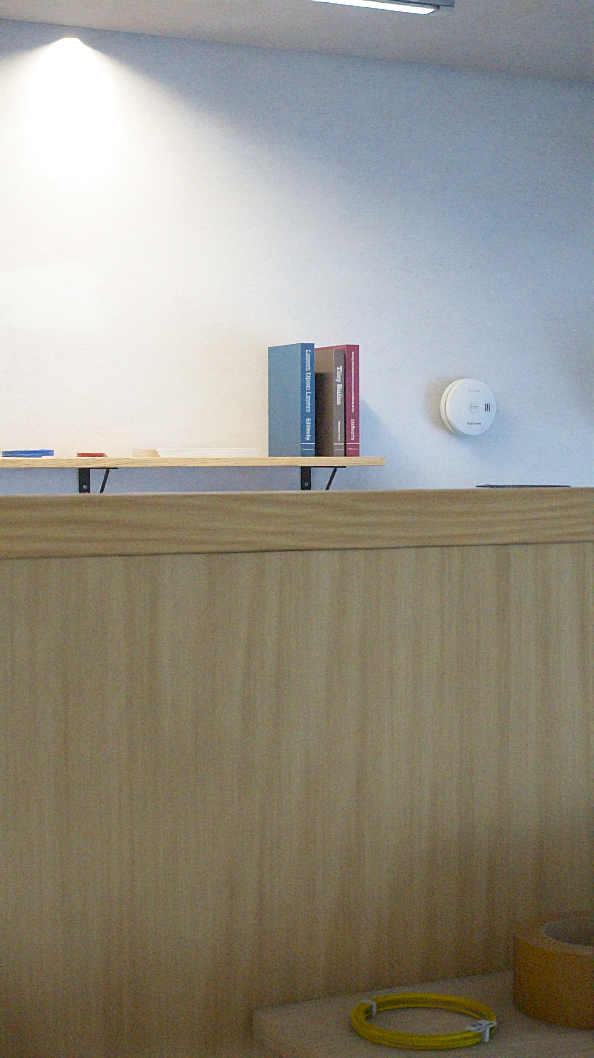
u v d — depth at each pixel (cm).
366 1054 107.7
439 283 399.5
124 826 112.4
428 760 122.0
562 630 126.5
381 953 121.0
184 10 348.0
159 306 370.3
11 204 355.5
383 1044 109.5
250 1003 116.8
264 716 116.4
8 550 108.0
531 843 126.0
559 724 126.7
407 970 121.9
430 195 397.7
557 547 126.0
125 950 112.7
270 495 115.6
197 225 373.3
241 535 114.8
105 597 111.3
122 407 367.5
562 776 127.0
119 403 367.2
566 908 127.5
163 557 112.9
